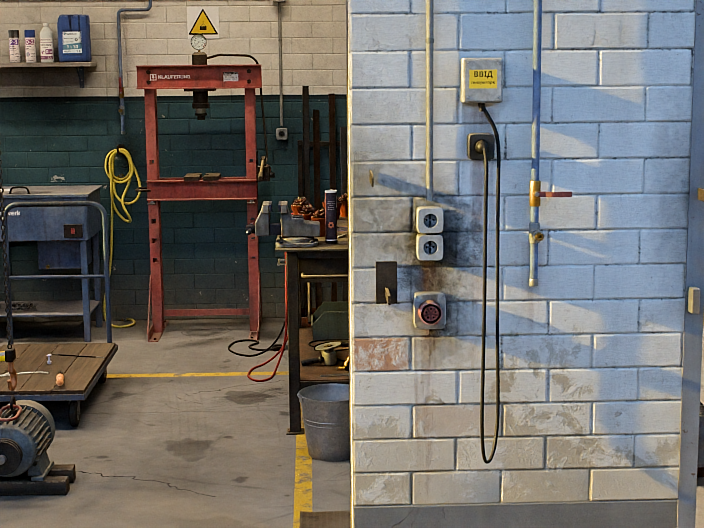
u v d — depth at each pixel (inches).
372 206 136.95
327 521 180.30
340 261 221.41
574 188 137.38
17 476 197.04
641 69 135.53
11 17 306.50
